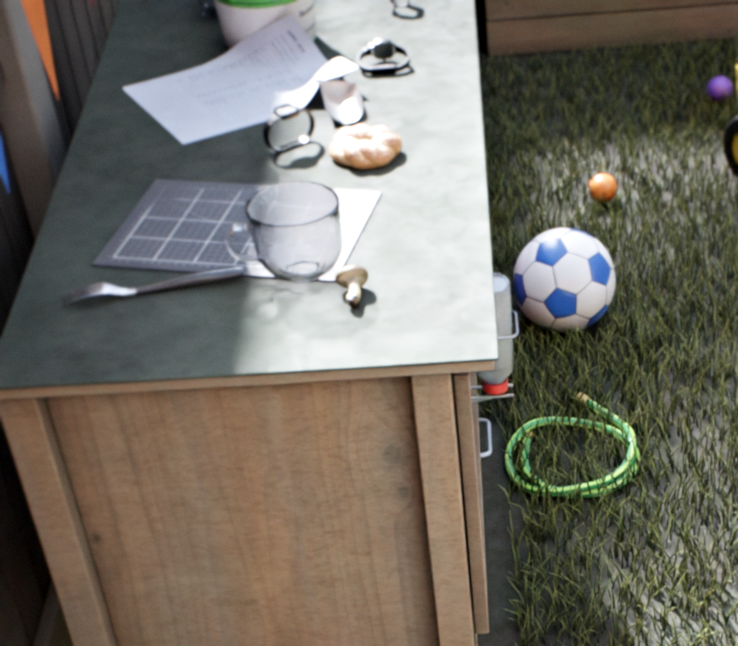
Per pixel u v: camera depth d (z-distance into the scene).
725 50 4.508
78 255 1.934
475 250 1.900
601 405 3.180
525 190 3.896
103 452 1.846
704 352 3.355
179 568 1.963
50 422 1.812
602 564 2.779
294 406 1.814
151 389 1.735
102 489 1.880
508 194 3.937
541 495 2.994
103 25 2.910
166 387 1.734
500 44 4.541
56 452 1.827
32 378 1.732
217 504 1.901
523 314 3.422
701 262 3.622
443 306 1.807
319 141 2.141
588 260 3.298
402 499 1.907
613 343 3.382
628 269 3.557
